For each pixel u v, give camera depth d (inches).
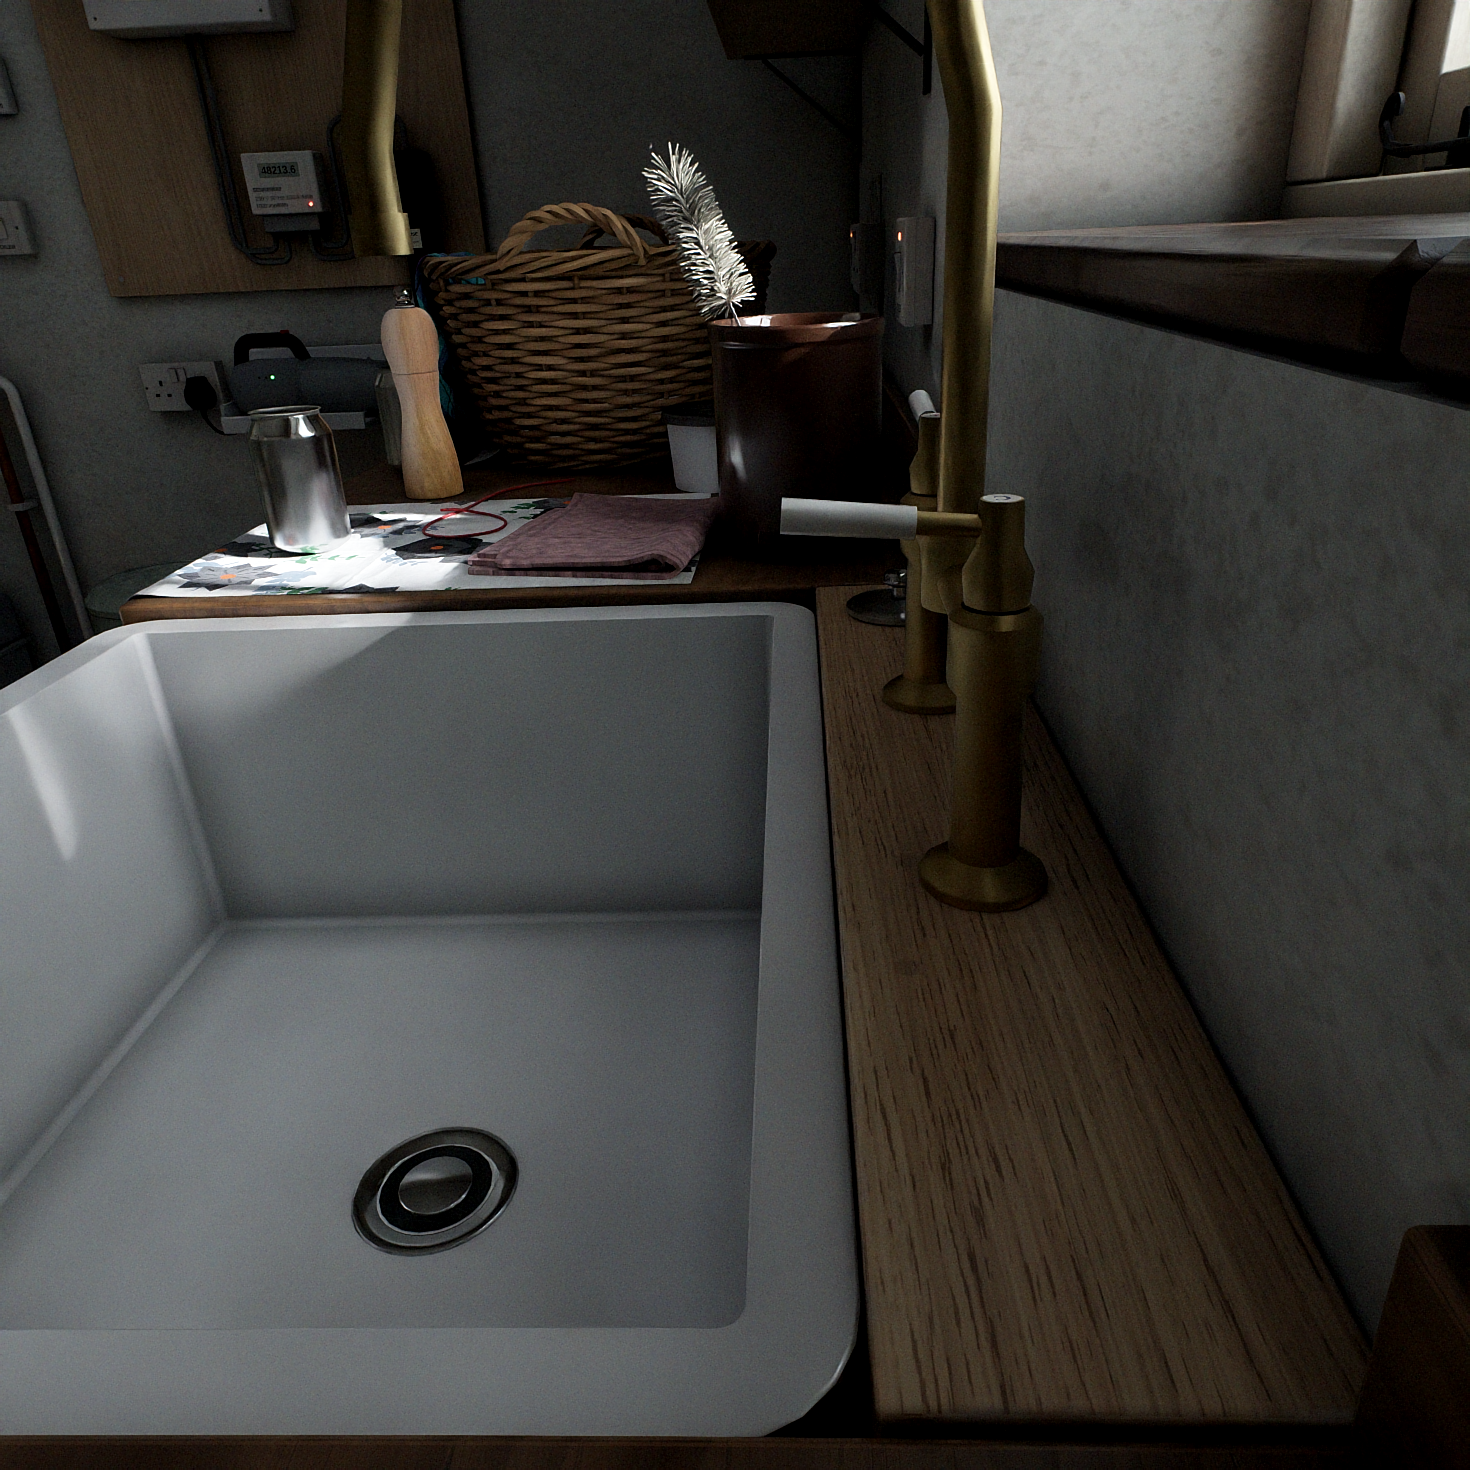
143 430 86.27
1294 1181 11.28
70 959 27.80
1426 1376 7.65
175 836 32.52
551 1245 23.18
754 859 33.30
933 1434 9.31
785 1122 12.82
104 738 29.44
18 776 26.22
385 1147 25.92
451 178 77.39
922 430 20.78
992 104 15.29
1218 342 13.11
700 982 31.11
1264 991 11.88
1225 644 12.71
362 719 31.89
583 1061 28.32
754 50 69.70
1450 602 8.33
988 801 15.59
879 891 16.48
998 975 14.51
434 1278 22.57
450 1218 23.92
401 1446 9.17
